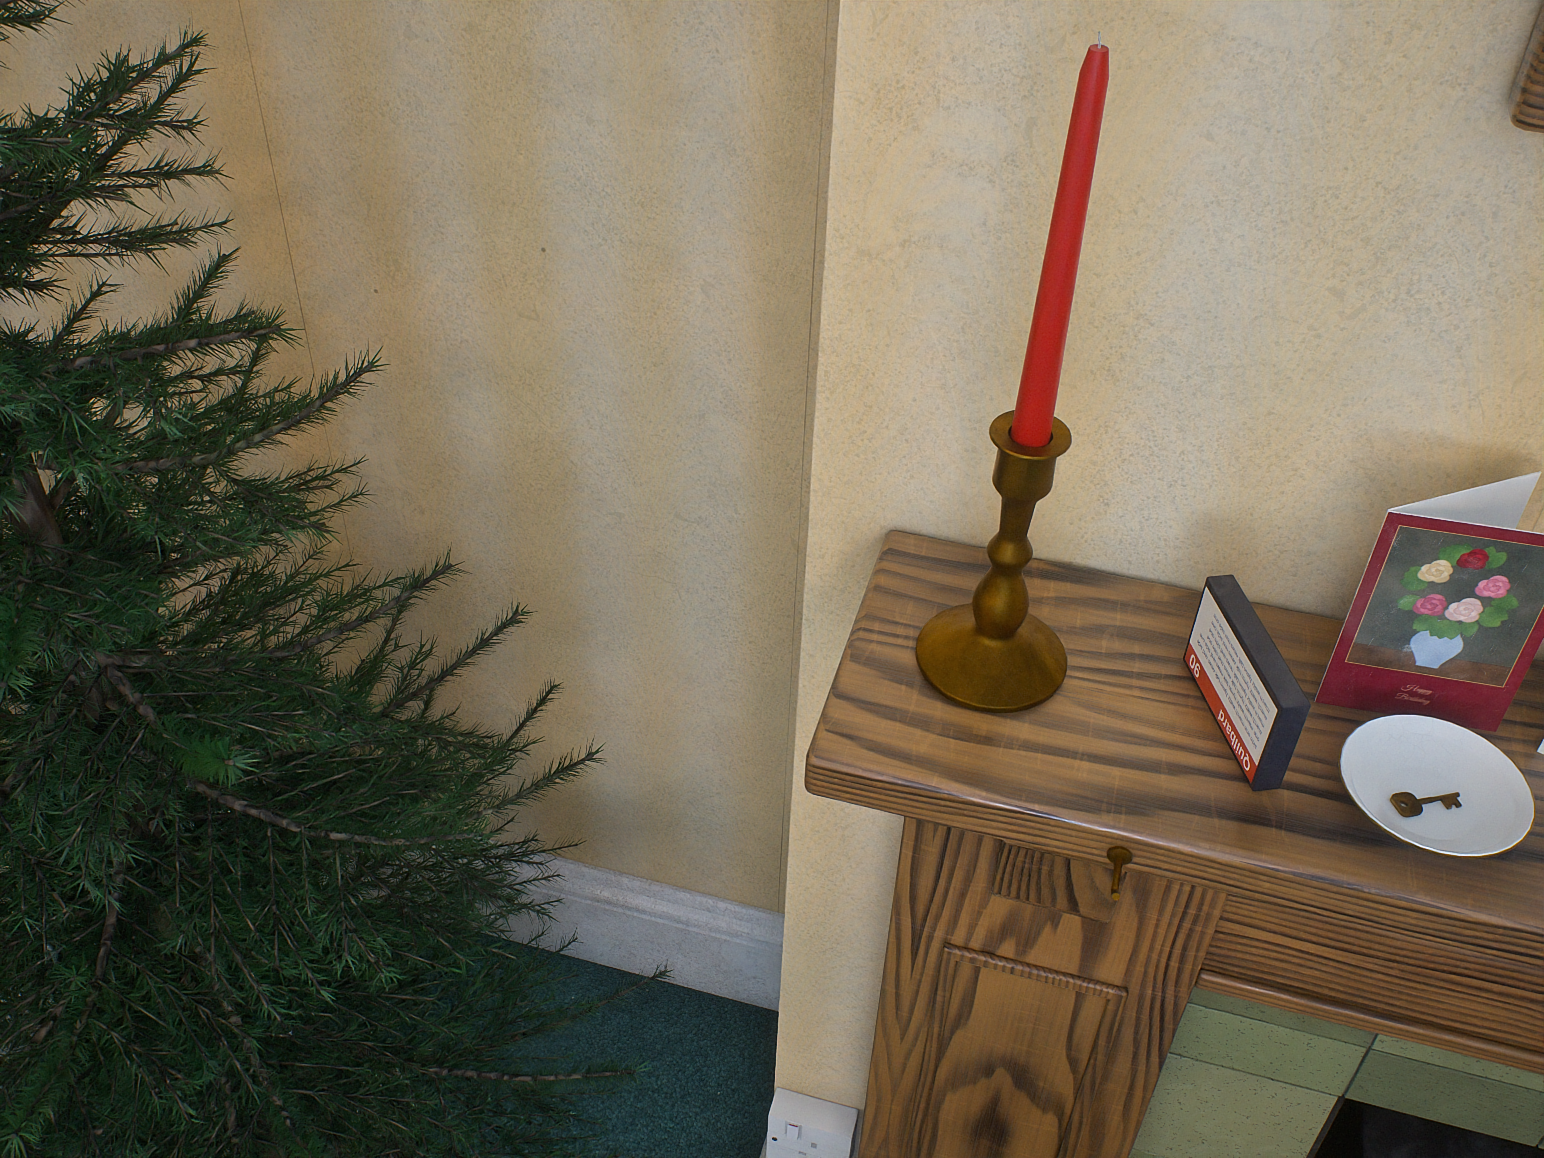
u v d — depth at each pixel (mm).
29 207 884
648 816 1906
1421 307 829
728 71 1240
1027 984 1212
